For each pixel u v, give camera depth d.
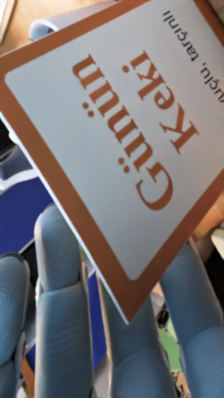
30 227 2.487
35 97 0.092
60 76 0.097
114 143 0.099
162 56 0.119
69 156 0.092
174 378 0.291
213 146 0.118
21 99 0.090
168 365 0.109
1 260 0.097
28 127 0.089
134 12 0.119
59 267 0.108
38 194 2.568
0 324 0.091
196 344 0.104
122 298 0.088
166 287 0.114
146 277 0.093
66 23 0.239
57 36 0.101
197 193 0.108
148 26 0.120
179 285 0.112
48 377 0.100
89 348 0.106
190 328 0.107
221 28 0.140
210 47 0.133
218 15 0.138
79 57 0.102
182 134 0.113
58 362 0.101
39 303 0.109
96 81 0.103
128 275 0.090
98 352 2.524
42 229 0.108
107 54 0.108
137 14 0.119
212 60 0.131
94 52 0.106
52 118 0.093
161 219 0.100
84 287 0.114
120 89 0.106
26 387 2.322
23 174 0.561
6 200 2.455
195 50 0.128
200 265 0.117
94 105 0.100
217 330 0.106
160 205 0.101
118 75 0.107
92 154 0.095
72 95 0.097
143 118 0.107
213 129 0.120
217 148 0.118
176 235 0.100
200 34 0.133
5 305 0.091
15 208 2.470
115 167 0.097
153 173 0.103
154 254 0.095
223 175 0.116
